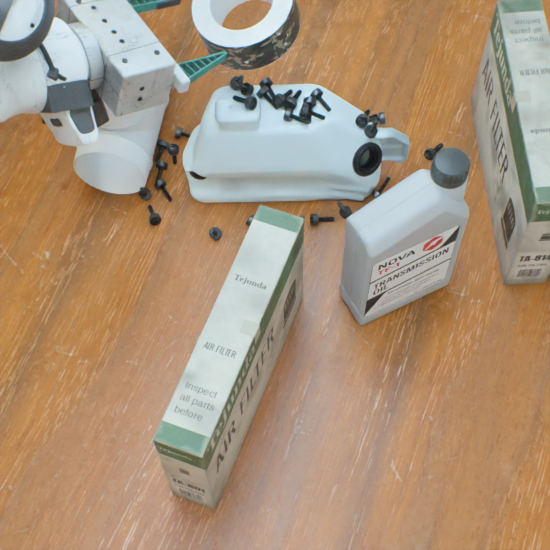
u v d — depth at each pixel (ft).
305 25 4.965
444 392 4.059
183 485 3.691
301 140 4.110
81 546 3.796
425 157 4.579
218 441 3.449
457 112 4.706
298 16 3.883
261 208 3.707
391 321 4.209
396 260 3.788
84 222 4.457
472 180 4.530
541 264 4.131
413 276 4.005
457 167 3.531
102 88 3.519
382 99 4.749
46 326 4.223
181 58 4.880
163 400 4.060
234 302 3.527
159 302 4.267
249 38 3.758
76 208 4.492
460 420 4.003
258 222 3.679
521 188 3.901
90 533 3.818
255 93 4.160
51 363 4.144
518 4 4.137
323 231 4.419
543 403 4.032
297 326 4.205
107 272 4.338
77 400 4.066
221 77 4.824
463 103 4.729
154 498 3.875
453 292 4.269
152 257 4.370
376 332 4.187
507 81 4.036
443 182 3.560
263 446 3.964
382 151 4.381
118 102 3.464
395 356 4.135
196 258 4.365
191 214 4.470
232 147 4.129
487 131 4.412
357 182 4.345
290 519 3.829
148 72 3.427
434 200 3.586
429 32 4.930
